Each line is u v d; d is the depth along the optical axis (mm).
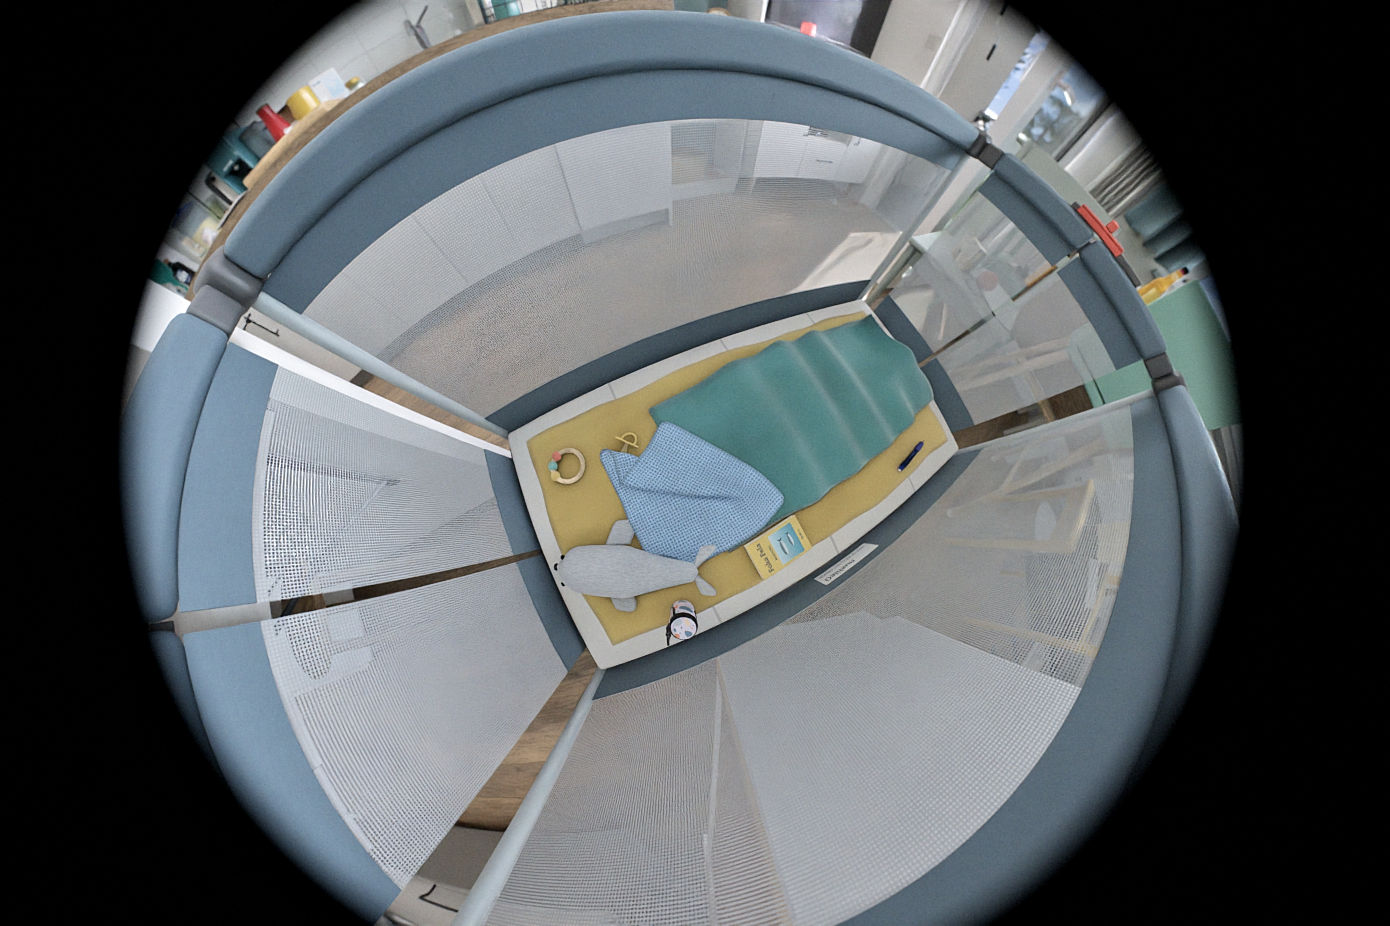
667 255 314
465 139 85
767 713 197
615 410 521
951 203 424
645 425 514
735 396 493
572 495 481
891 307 555
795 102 127
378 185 72
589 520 471
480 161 108
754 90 115
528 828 93
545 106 91
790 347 508
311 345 454
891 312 564
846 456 457
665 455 491
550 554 455
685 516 467
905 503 504
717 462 484
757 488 474
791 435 460
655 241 283
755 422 478
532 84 68
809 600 386
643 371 543
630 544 462
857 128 154
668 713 253
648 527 464
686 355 552
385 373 219
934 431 520
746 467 482
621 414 519
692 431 500
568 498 480
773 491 467
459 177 110
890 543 395
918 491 511
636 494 473
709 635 434
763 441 473
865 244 404
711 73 96
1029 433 308
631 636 421
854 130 157
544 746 510
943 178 227
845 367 505
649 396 528
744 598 440
